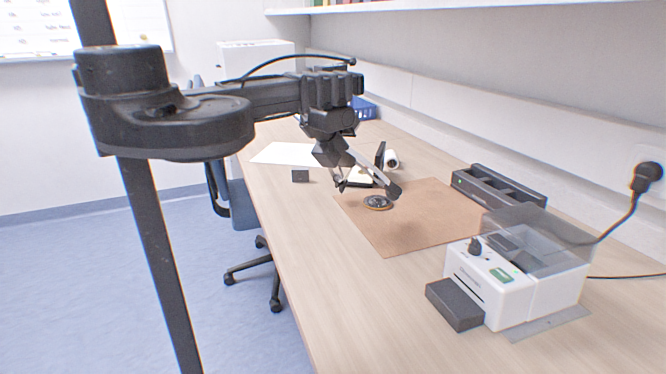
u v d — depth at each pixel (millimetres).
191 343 653
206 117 361
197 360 674
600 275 658
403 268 691
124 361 1399
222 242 2115
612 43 717
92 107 369
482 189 879
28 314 1640
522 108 886
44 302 1707
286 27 2414
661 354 507
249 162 1215
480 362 503
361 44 1769
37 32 1979
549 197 889
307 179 1053
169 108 385
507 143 949
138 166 500
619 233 746
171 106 387
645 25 661
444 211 875
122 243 2137
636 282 639
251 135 411
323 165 753
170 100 387
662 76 650
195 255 2007
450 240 764
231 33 2316
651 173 625
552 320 563
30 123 2144
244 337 1485
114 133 370
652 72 663
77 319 1603
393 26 1466
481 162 1091
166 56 2244
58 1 1958
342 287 648
